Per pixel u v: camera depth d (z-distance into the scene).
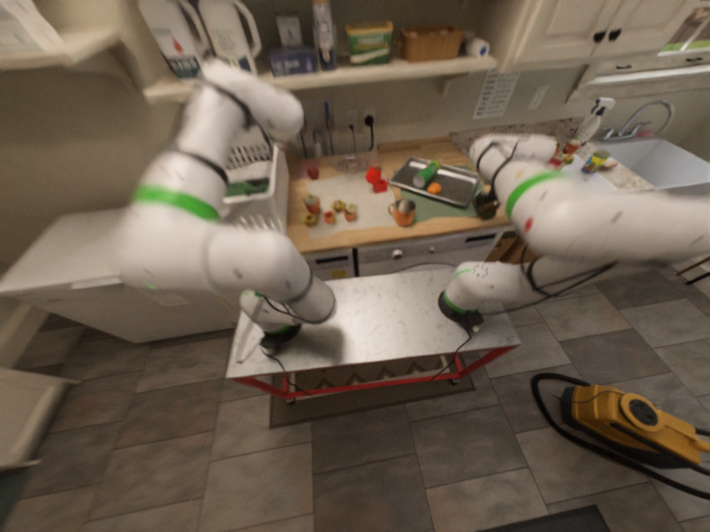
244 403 1.519
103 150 1.268
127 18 0.918
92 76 1.032
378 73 0.938
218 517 1.218
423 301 0.972
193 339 1.784
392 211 1.093
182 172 0.401
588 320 1.764
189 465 1.345
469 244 1.118
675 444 1.068
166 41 0.808
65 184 1.378
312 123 1.316
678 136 1.802
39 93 1.050
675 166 1.587
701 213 0.359
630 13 0.888
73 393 1.592
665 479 1.176
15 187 1.349
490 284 0.738
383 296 0.992
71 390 1.603
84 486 1.309
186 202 0.391
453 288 0.816
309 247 0.980
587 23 0.884
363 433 1.404
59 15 0.888
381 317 0.936
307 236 1.018
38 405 1.408
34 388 1.400
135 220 0.360
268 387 1.109
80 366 1.696
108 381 1.629
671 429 1.100
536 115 1.490
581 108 1.500
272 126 0.578
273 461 1.342
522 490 1.237
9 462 1.259
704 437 1.340
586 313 1.797
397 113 1.349
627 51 0.980
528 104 1.426
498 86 1.318
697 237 0.360
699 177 1.492
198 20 0.812
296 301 0.475
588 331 1.715
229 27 0.806
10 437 1.276
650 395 1.468
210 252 0.345
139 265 0.342
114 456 1.382
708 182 1.352
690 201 0.375
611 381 1.521
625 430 1.125
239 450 1.377
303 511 1.219
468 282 0.748
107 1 0.879
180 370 1.654
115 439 1.431
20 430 1.316
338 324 0.925
